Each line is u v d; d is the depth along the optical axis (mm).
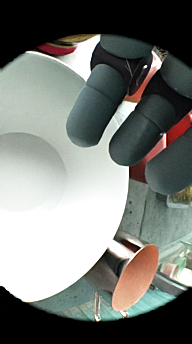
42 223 122
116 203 119
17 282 74
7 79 66
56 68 73
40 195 130
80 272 94
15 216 114
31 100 87
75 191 135
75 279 90
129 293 144
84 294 186
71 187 138
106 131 109
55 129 114
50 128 113
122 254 119
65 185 141
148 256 162
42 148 126
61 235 115
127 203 232
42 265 92
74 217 125
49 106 95
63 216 127
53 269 92
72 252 105
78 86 85
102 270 118
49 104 94
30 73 70
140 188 254
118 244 131
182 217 444
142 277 157
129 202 236
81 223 121
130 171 155
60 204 135
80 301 182
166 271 1448
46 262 95
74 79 81
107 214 119
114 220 115
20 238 103
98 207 123
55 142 125
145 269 161
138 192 251
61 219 125
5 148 107
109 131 108
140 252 172
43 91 84
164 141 104
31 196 124
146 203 273
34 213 125
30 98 85
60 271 92
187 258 2052
